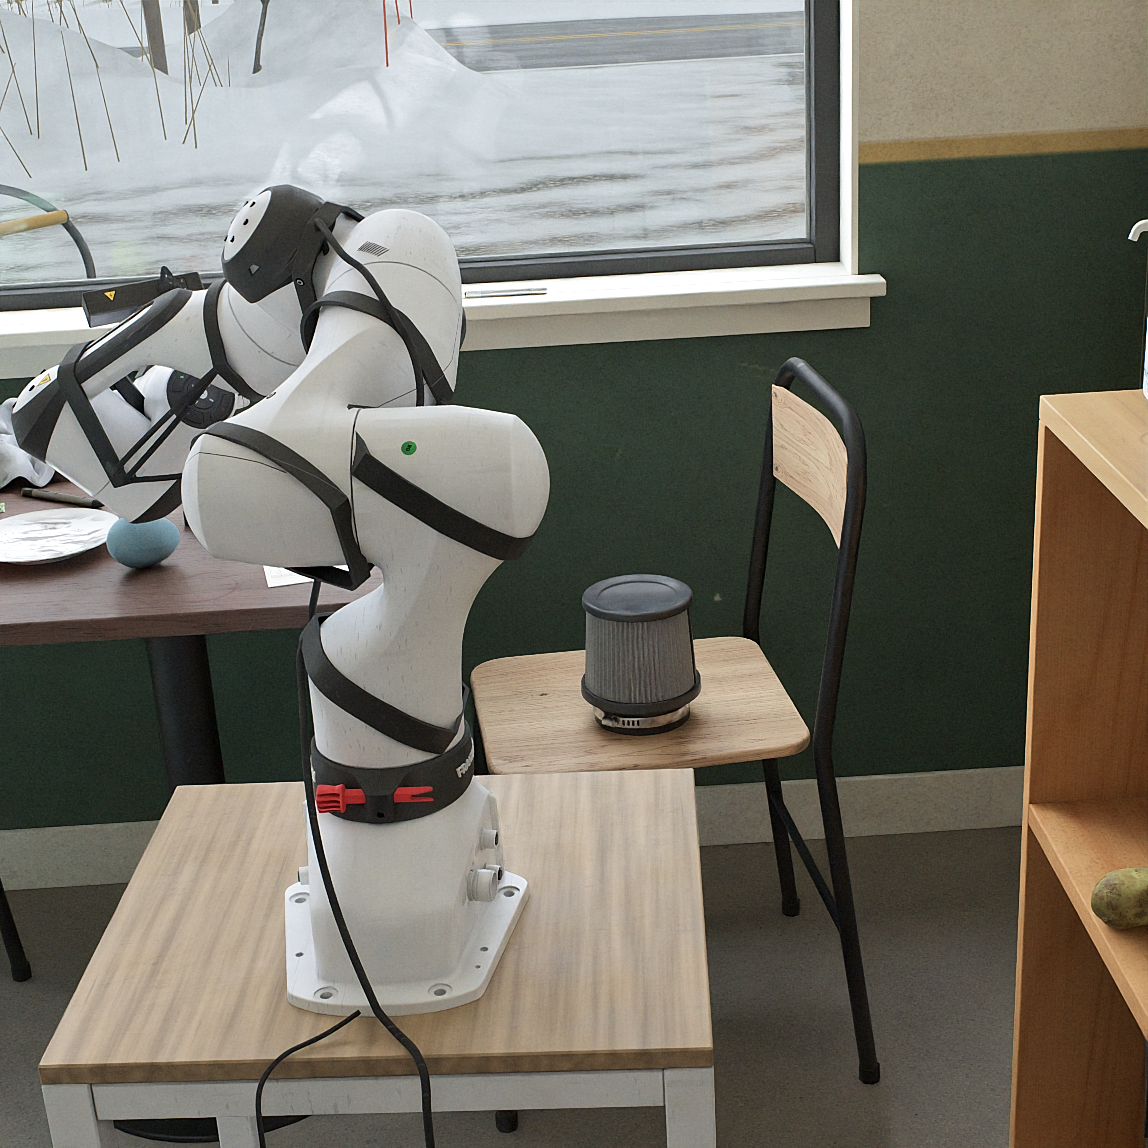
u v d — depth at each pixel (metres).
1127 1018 1.825
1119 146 2.422
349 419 1.235
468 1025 1.229
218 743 2.216
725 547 2.610
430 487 1.209
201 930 1.359
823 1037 2.309
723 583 2.631
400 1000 1.244
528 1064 1.199
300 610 1.796
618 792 1.528
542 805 1.514
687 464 2.563
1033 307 2.498
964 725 2.727
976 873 2.660
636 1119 2.177
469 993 1.252
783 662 2.679
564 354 2.499
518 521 1.227
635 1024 1.220
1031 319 2.504
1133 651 1.677
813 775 2.749
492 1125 2.181
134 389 1.800
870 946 2.496
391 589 1.244
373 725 1.271
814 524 2.602
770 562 2.621
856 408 2.542
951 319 2.500
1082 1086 1.853
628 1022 1.222
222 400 1.766
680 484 2.573
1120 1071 1.848
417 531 1.219
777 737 2.100
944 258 2.469
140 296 1.890
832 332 2.501
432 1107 1.216
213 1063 1.206
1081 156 2.425
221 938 1.347
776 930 2.546
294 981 1.274
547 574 2.616
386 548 1.228
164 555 1.910
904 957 2.467
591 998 1.250
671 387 2.521
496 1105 1.214
